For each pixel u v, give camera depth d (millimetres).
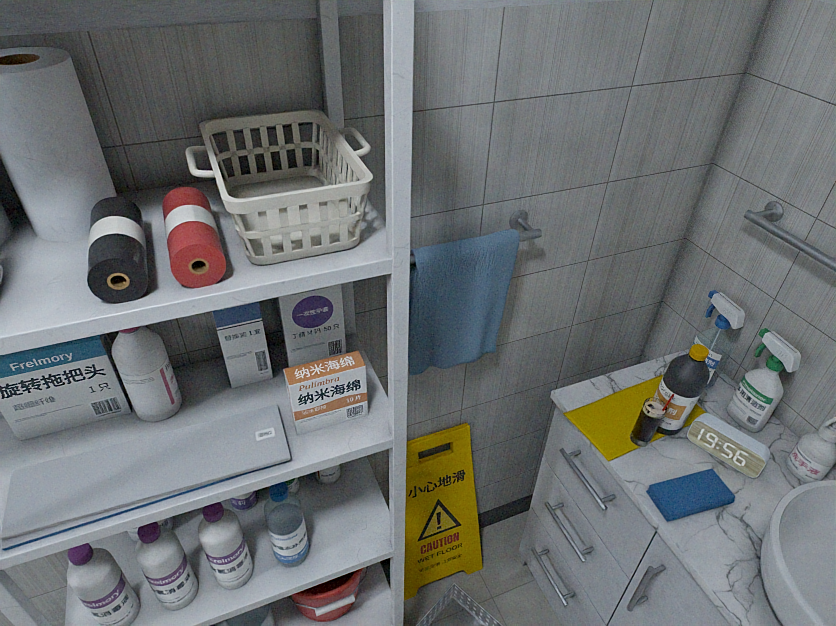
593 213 1269
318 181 895
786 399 1284
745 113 1222
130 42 750
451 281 1107
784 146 1159
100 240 646
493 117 1027
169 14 750
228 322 956
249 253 701
